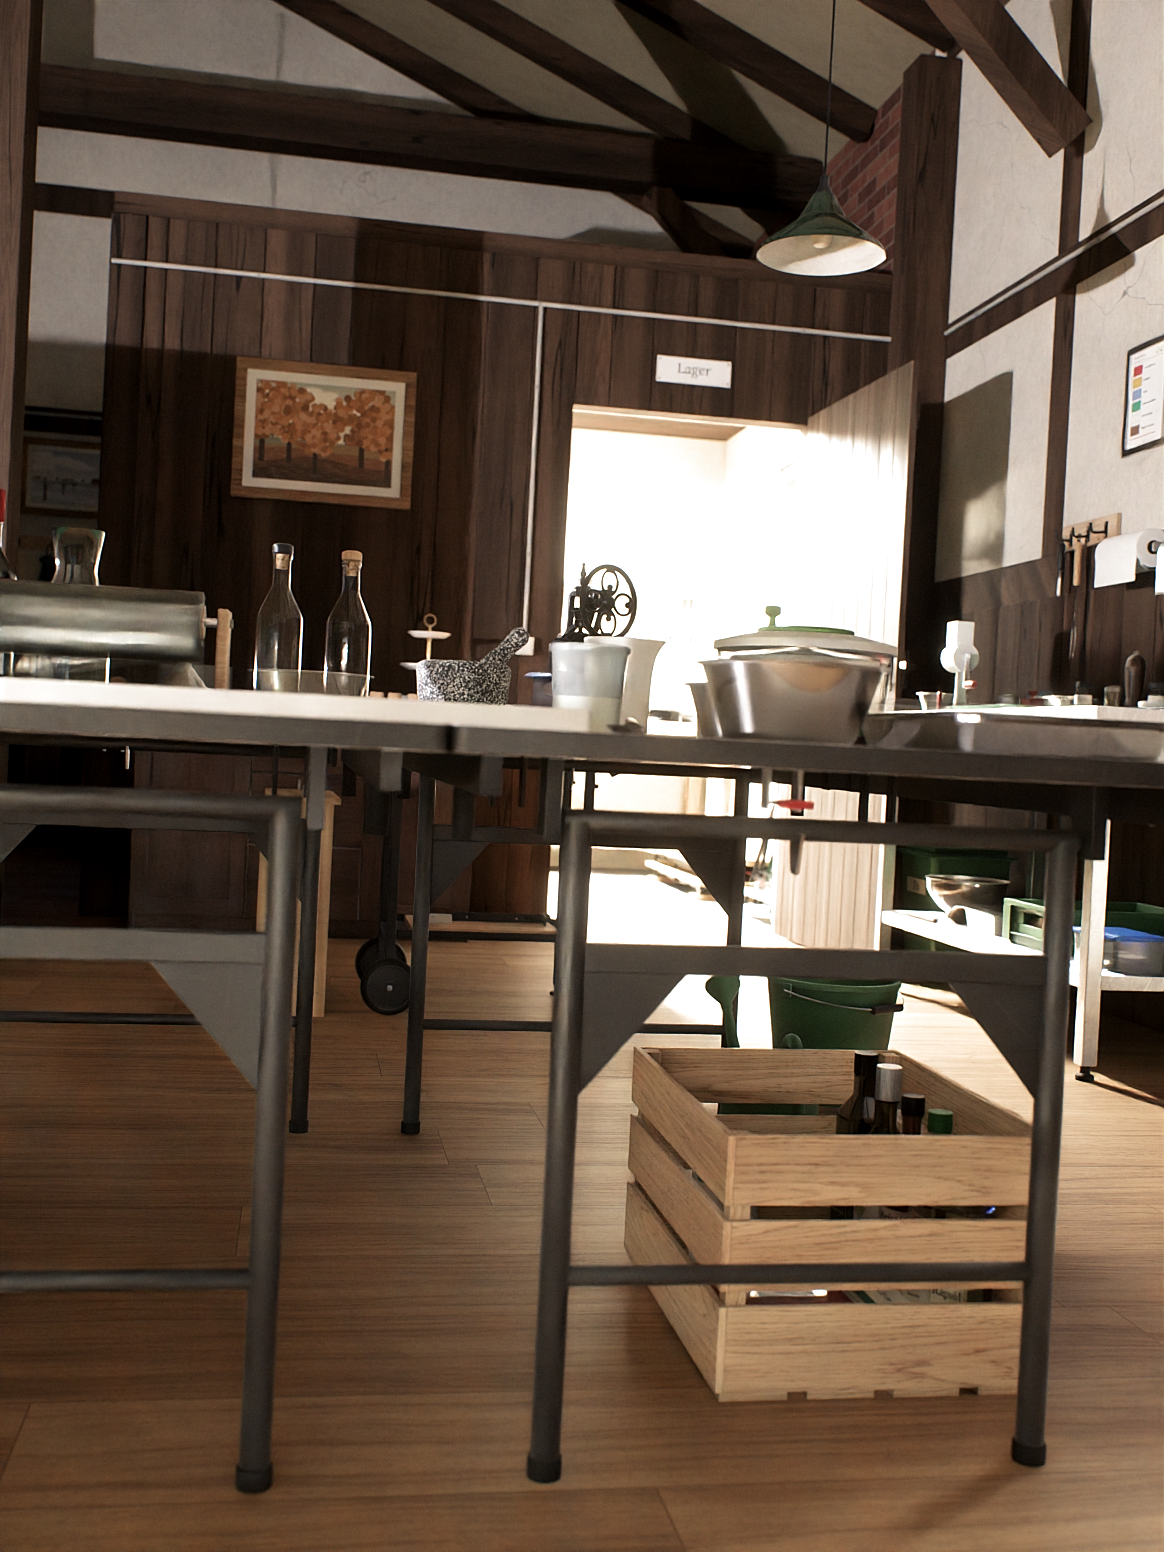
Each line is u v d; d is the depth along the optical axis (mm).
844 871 5534
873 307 6220
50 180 8620
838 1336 1758
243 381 5767
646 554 9262
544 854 6034
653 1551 1404
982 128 5872
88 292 8669
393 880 4042
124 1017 2746
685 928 6336
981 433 5750
